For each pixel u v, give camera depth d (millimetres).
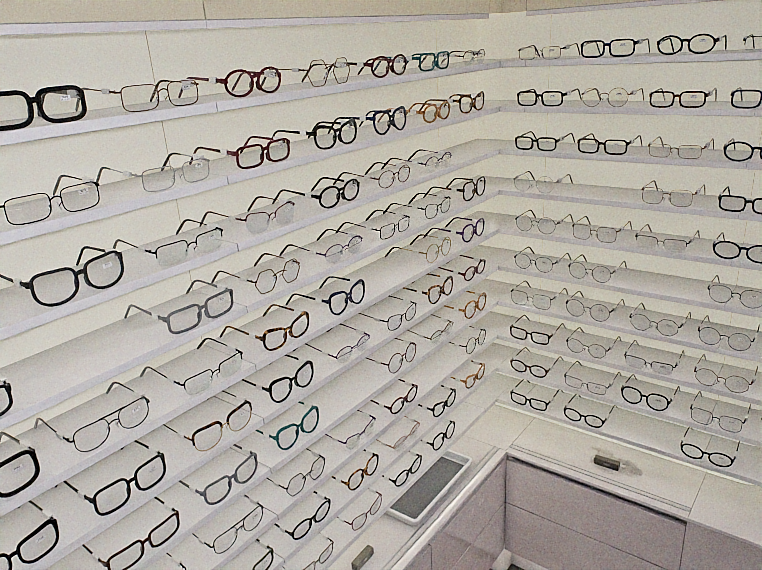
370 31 1527
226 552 1238
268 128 1324
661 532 1833
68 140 999
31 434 1017
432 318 1912
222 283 1269
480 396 2157
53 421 1050
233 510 1349
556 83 1825
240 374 1169
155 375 1177
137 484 1036
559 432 2167
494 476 2053
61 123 832
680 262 1778
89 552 1050
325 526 1474
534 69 1851
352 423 1627
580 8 1565
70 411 1076
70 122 840
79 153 1017
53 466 934
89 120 860
